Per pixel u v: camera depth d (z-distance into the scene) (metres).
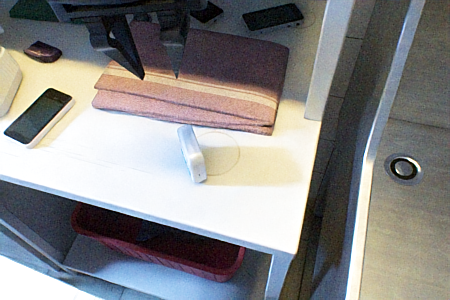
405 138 0.951
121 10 0.346
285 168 0.550
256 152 0.569
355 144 0.604
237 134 0.590
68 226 1.369
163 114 0.601
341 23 0.443
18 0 0.810
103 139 0.599
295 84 0.645
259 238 0.491
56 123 0.623
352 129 0.681
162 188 0.542
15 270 0.477
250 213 0.512
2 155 0.591
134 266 1.240
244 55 0.658
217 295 1.174
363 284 0.754
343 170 0.682
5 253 1.375
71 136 0.605
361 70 0.741
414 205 0.846
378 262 0.778
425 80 0.860
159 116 0.605
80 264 1.254
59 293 0.458
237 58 0.658
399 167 0.900
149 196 0.535
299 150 0.567
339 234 0.566
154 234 1.259
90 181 0.555
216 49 0.670
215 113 0.594
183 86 0.626
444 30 0.750
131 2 0.345
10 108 0.648
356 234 0.457
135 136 0.599
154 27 0.700
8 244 1.171
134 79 0.641
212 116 0.591
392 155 0.923
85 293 0.456
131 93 0.625
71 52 0.724
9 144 0.603
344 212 0.564
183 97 0.610
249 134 0.589
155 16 0.775
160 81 0.636
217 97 0.607
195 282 1.201
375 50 0.610
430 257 0.778
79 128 0.614
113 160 0.574
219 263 1.226
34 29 0.771
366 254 0.788
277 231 0.496
